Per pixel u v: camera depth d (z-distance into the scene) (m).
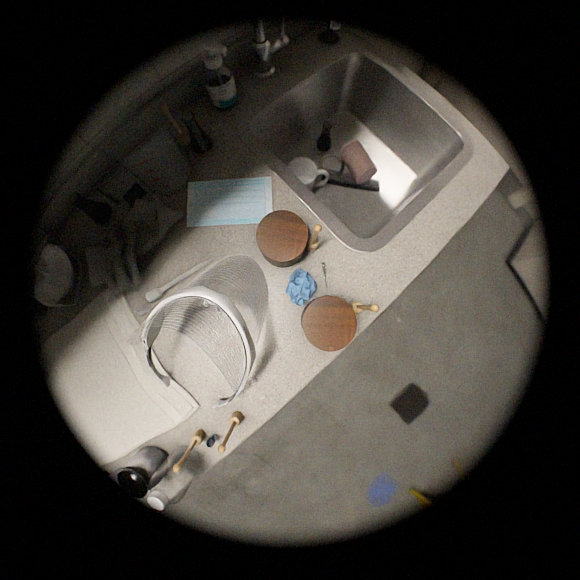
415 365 1.307
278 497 1.229
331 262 0.442
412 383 1.295
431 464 1.240
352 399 1.291
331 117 0.689
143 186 0.461
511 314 1.332
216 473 1.246
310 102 0.565
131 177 0.464
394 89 0.516
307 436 1.270
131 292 0.438
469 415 1.269
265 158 0.462
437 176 0.458
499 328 1.324
